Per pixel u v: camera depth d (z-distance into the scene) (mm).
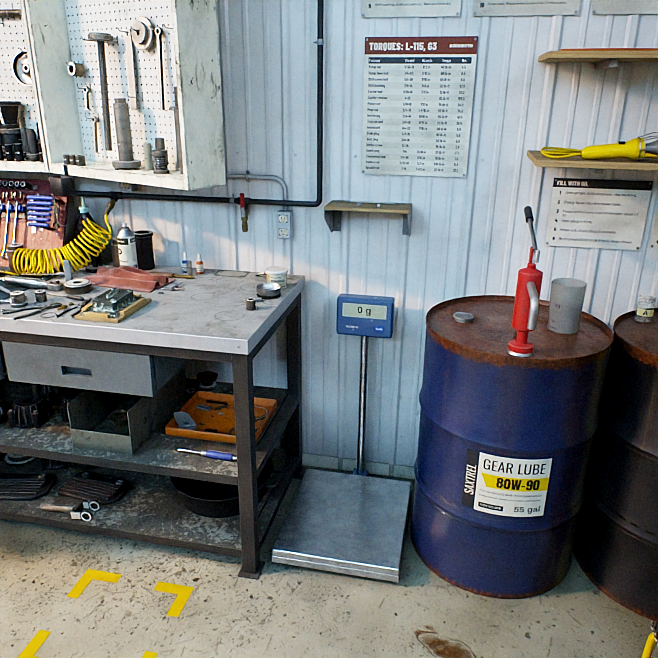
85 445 2175
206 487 2471
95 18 2146
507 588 2065
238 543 2175
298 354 2515
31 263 2434
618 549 2025
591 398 1884
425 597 2082
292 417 2626
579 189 2155
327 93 2226
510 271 2314
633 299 2253
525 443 1864
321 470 2630
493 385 1828
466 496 1996
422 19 2081
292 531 2266
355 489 2507
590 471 2161
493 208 2245
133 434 2141
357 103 2219
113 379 2008
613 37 1985
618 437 1954
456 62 2096
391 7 2079
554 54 1773
